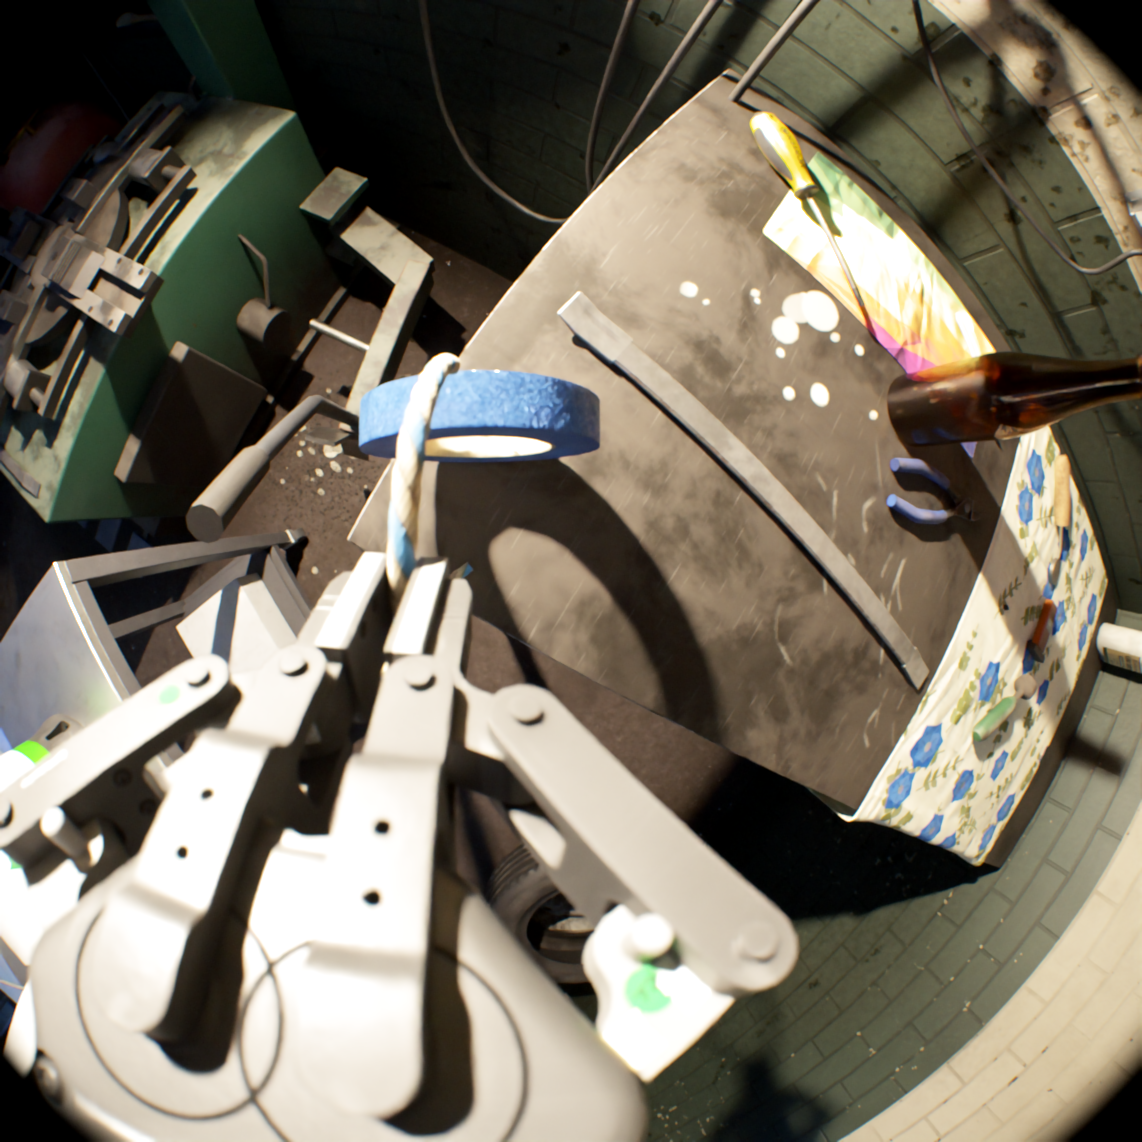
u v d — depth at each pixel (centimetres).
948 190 28.0
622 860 5.2
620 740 134.4
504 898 102.2
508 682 125.7
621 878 5.1
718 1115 64.9
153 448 62.1
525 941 106.3
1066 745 56.3
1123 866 33.0
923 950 62.2
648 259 30.3
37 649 30.2
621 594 33.5
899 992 59.4
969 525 40.0
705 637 35.3
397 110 54.1
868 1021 59.7
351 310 103.3
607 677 34.2
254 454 34.1
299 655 7.2
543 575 32.3
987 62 10.9
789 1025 74.4
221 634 79.9
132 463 57.9
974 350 36.5
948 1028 43.6
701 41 26.6
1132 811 37.0
